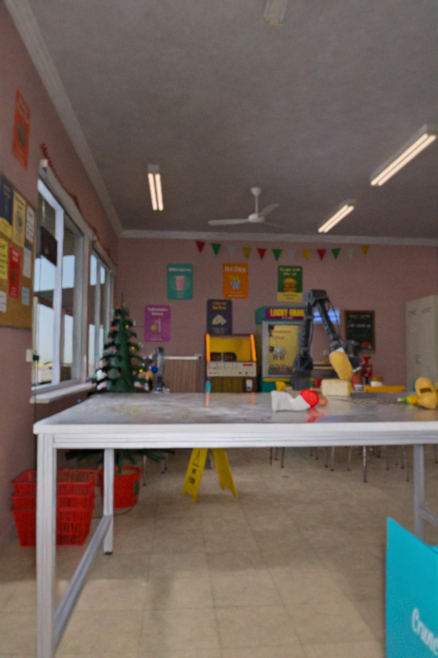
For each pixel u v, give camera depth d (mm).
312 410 1791
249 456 5233
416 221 7046
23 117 2909
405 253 8078
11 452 2776
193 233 7733
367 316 7939
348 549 2646
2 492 2625
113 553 2585
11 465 2775
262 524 3064
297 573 2348
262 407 1901
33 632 1803
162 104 3819
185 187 5712
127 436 1399
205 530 2954
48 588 1354
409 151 4424
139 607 2012
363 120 4054
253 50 3127
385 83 3488
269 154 4769
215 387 7059
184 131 4285
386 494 3733
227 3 2695
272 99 3738
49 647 1342
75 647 1713
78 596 1716
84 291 5124
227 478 3732
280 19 2685
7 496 2704
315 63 3261
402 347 7963
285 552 2611
